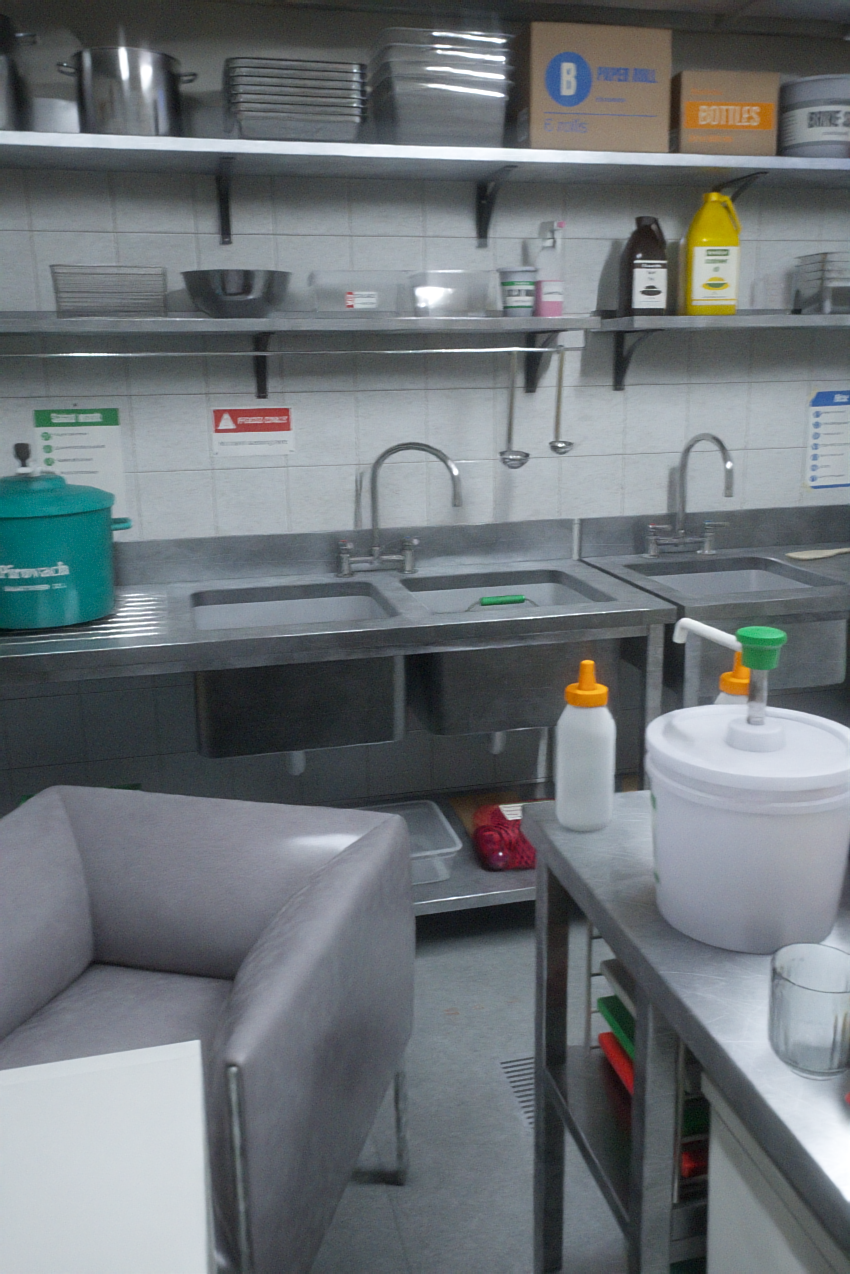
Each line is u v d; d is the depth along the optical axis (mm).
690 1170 1226
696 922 1069
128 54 2353
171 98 2432
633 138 2650
